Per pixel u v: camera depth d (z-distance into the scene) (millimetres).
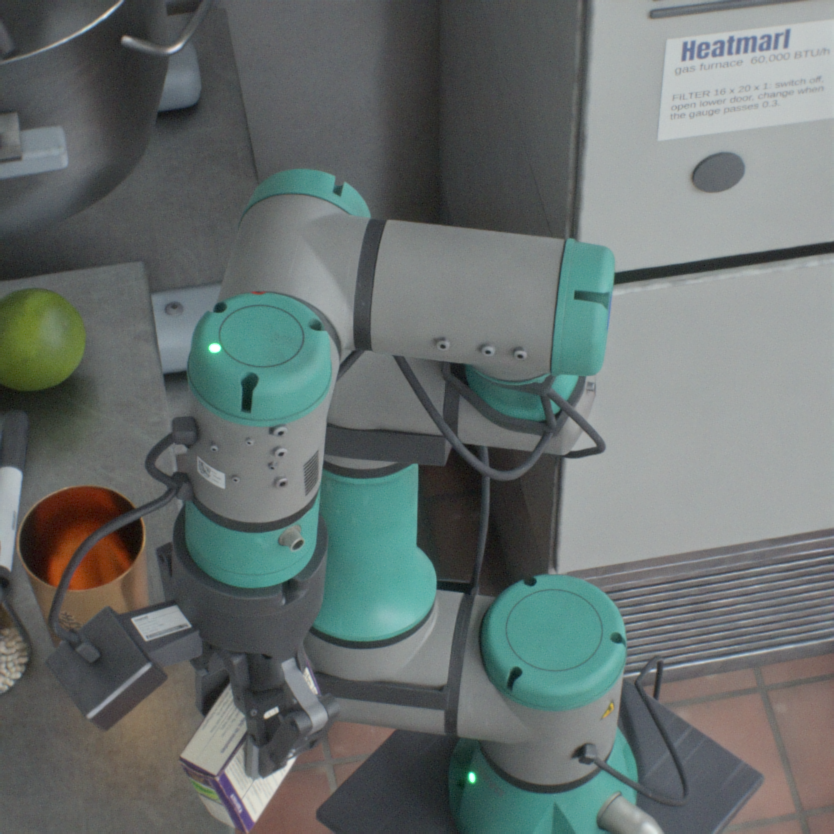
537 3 1934
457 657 1448
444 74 2539
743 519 2308
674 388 2122
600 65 1801
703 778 1610
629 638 2478
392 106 2622
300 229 1101
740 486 2263
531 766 1488
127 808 1427
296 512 1086
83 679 1123
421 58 2573
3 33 2039
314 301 1077
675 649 2507
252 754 1224
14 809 1427
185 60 2288
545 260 1088
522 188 2149
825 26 1810
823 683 2547
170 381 2109
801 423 2201
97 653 1123
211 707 1266
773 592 2455
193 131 2302
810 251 2276
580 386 1264
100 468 1588
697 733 1632
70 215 2022
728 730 2513
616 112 1844
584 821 1535
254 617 1122
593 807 1533
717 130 1881
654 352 2076
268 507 1072
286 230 1100
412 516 1397
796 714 2524
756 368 2122
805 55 1832
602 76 1811
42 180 1950
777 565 2417
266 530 1085
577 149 1893
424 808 1598
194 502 1092
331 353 1074
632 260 1987
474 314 1086
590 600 1456
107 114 1943
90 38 1867
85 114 1922
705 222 1966
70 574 1076
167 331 2075
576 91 1842
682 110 1855
